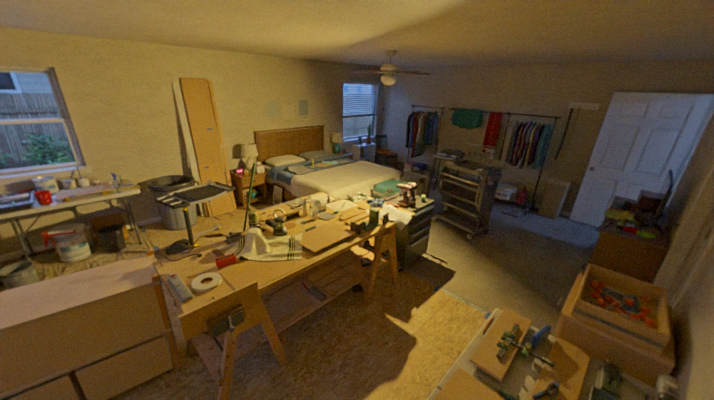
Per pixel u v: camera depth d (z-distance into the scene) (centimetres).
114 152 384.6
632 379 144.7
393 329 263.4
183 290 171.1
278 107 531.8
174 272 192.1
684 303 168.3
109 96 365.7
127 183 381.9
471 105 580.2
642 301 175.4
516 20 183.4
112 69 360.7
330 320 271.0
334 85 607.8
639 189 428.8
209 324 153.4
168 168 434.1
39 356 166.5
